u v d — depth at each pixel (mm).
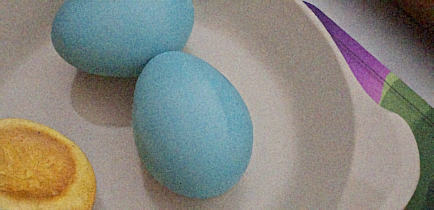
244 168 405
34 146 409
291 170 439
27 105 456
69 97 458
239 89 462
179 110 390
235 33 476
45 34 472
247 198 434
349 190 403
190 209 430
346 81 432
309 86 450
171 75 402
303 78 453
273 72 465
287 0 457
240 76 466
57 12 430
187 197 433
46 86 461
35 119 452
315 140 438
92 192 406
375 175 403
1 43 458
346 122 425
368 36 487
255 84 464
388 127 412
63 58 431
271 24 465
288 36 460
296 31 456
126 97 459
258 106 457
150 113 397
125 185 436
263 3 465
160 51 430
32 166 400
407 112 463
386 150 407
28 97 458
